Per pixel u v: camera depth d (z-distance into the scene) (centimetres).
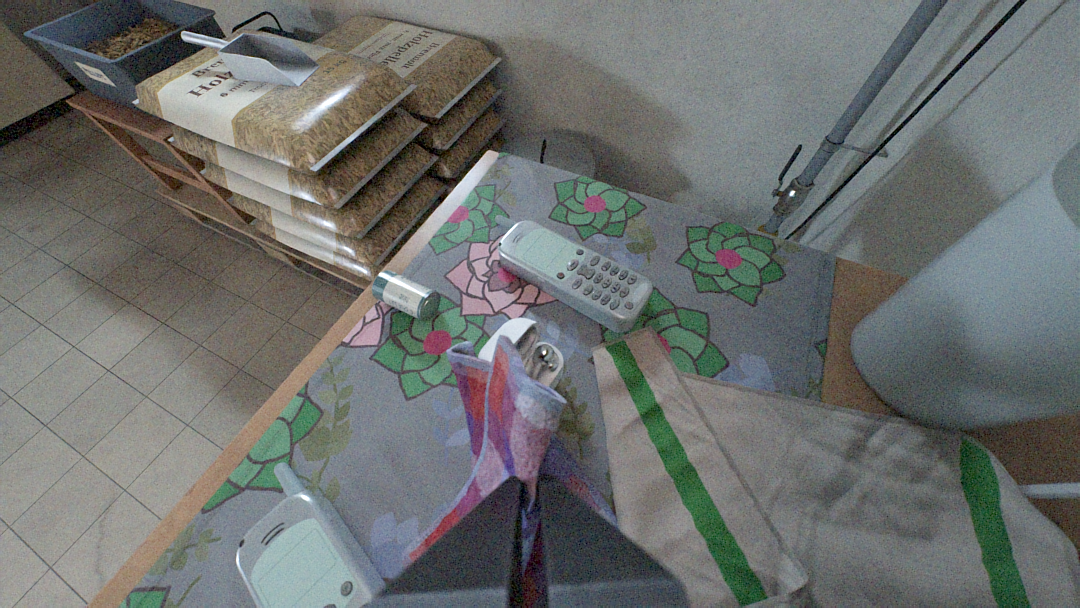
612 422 25.1
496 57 120.2
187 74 89.0
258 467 25.1
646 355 28.3
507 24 115.0
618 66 109.9
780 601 19.4
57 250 151.5
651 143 124.0
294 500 21.9
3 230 158.3
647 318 30.2
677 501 23.2
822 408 26.0
